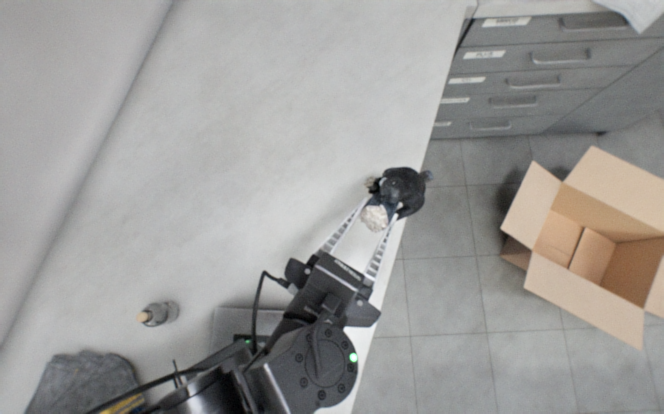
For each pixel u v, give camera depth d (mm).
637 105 1309
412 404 1410
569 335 1456
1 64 483
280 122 710
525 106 1199
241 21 763
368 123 706
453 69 1026
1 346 625
